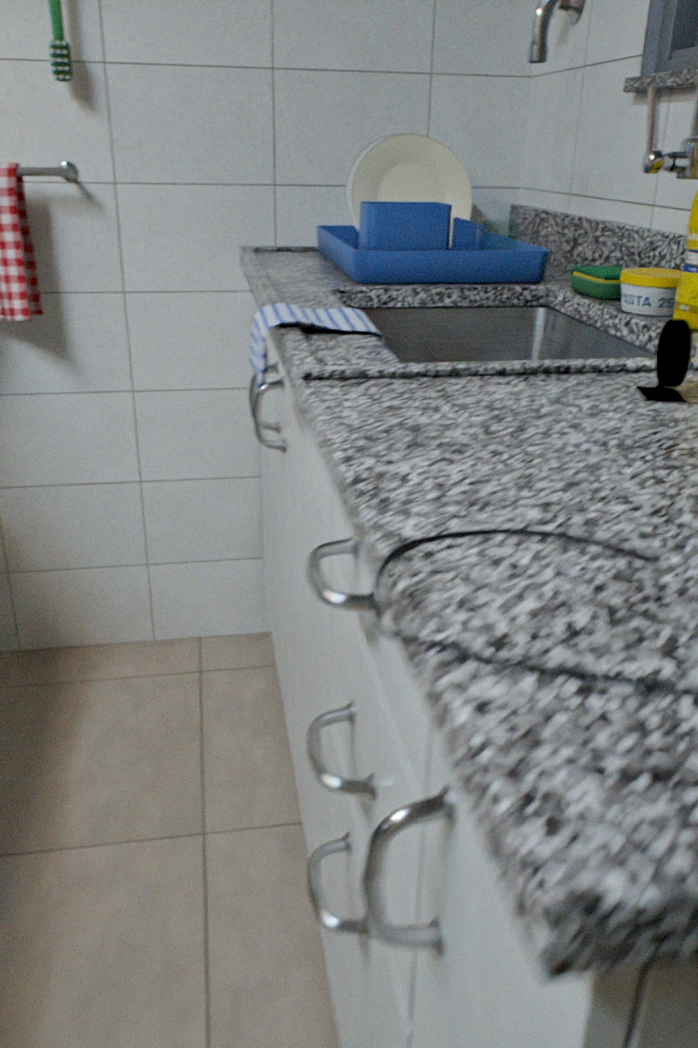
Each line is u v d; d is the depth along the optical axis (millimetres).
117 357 1722
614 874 244
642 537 458
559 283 1330
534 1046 337
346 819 825
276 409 1372
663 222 1204
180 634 2000
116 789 1534
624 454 583
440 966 483
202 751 1636
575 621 375
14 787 1534
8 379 1703
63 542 1860
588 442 605
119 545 1885
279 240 1684
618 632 367
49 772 1572
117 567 1905
